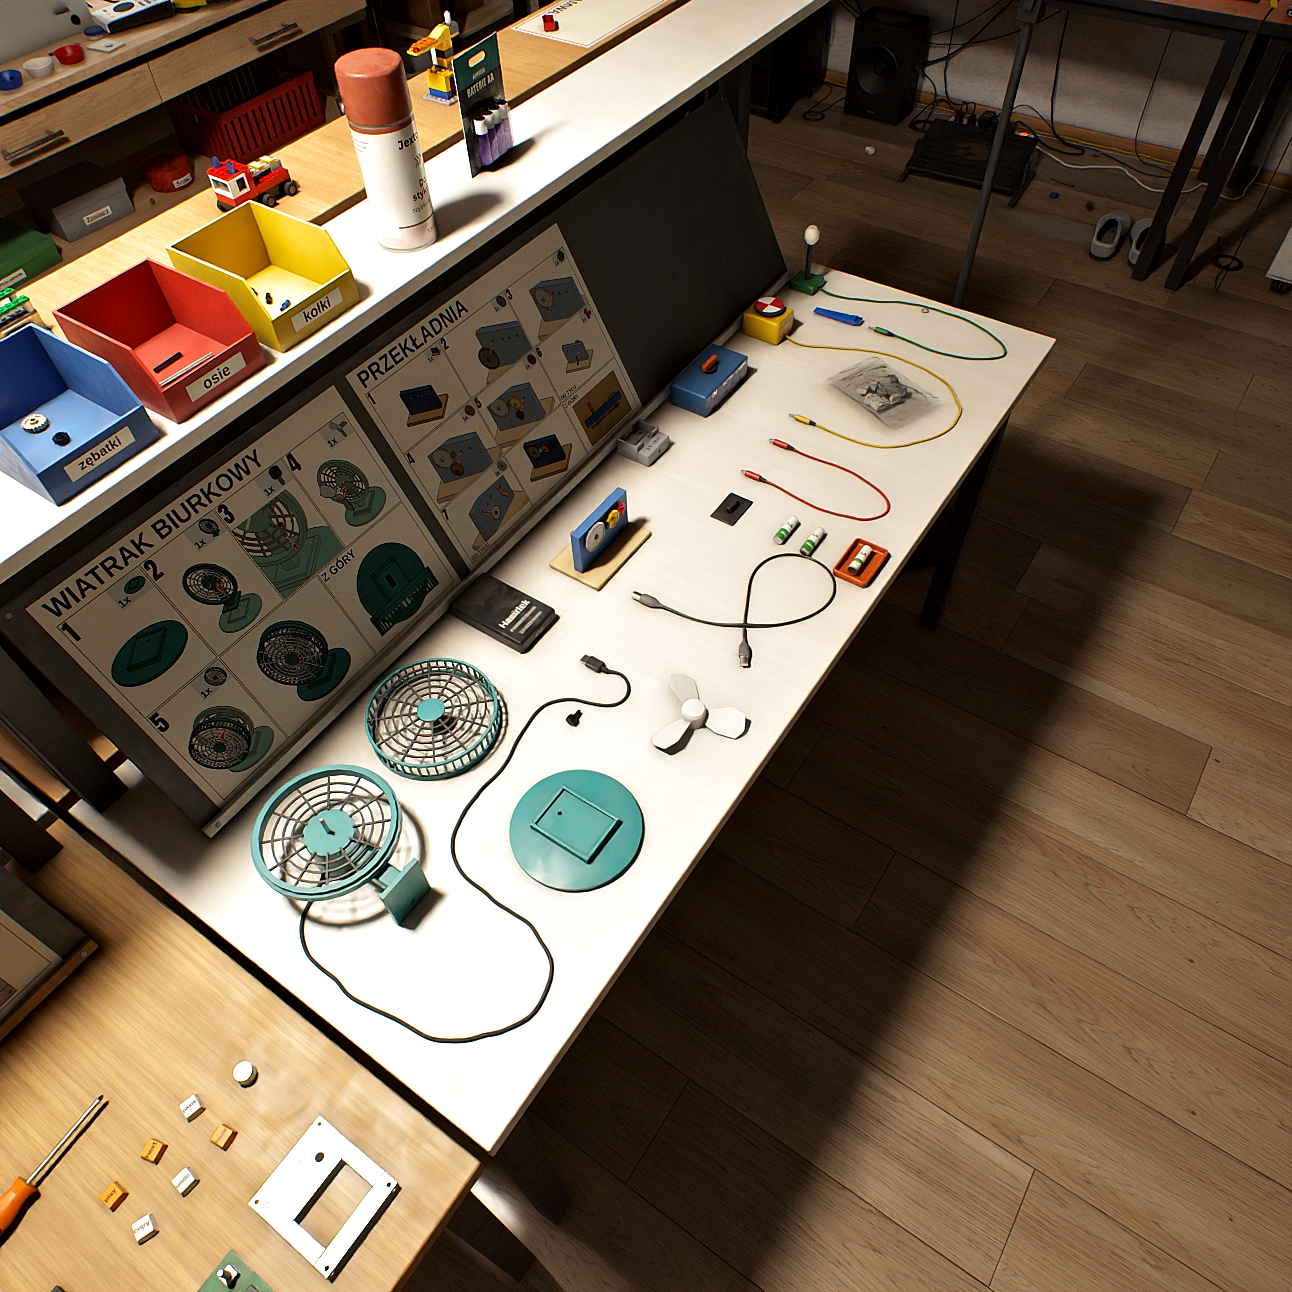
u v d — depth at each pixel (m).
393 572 1.233
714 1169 1.534
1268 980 1.688
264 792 1.132
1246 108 2.575
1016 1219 1.479
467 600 1.278
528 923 1.019
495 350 1.314
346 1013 0.971
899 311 1.690
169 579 1.039
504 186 1.109
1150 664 2.115
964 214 3.309
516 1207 1.511
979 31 3.537
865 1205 1.497
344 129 1.213
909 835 1.881
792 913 1.791
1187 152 2.719
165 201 3.094
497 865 1.065
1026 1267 1.440
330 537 1.167
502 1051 0.943
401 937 1.018
